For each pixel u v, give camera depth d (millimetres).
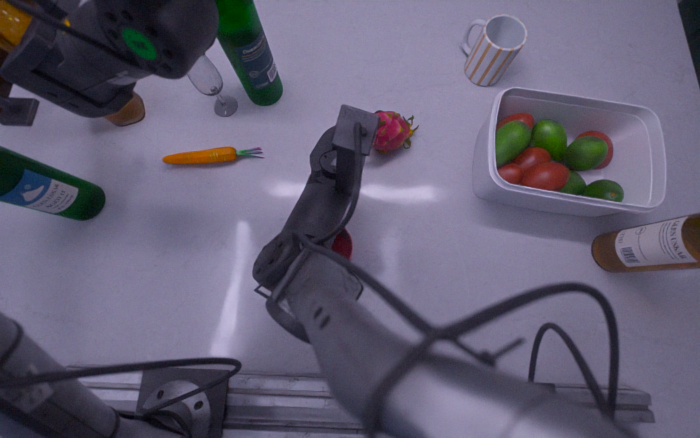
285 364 482
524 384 90
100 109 327
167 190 551
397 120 503
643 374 480
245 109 590
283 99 596
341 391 112
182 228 534
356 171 248
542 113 525
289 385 439
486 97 598
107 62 253
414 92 600
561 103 497
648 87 604
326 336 142
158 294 507
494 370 98
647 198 462
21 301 504
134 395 435
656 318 500
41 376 167
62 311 501
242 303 504
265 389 439
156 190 551
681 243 379
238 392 443
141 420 345
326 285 213
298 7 649
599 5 652
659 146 463
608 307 193
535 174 468
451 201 547
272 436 423
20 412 169
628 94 600
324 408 432
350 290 228
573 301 506
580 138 482
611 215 542
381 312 502
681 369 482
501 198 518
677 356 487
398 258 523
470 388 87
